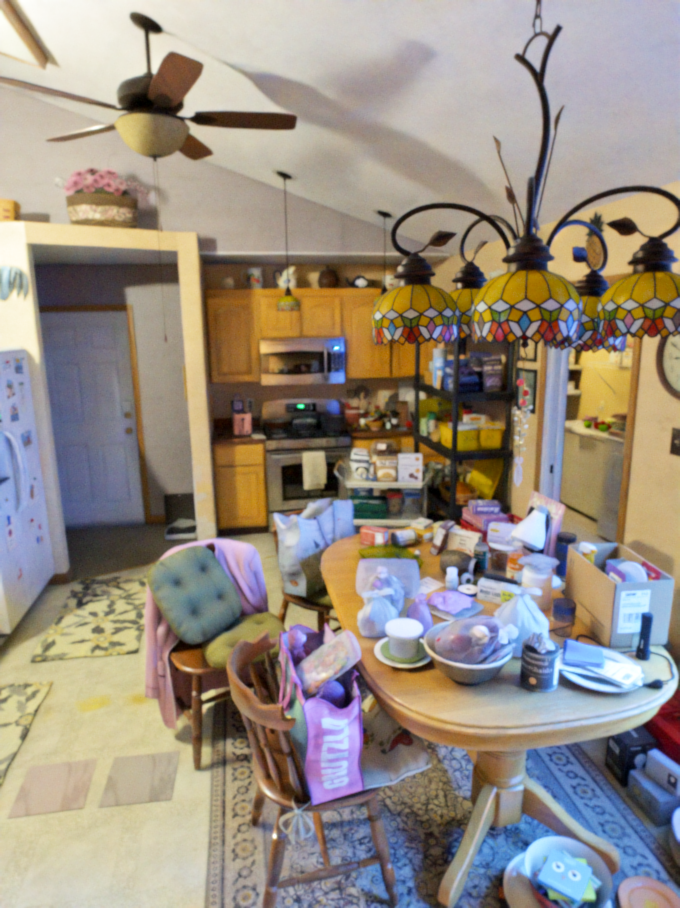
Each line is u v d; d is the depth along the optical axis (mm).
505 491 4132
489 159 2853
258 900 1870
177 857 2040
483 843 2070
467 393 3951
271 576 4420
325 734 1599
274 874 1736
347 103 2735
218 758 2517
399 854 2033
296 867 1989
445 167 3132
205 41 2550
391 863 1824
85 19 2680
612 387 6087
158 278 5232
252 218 4616
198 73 2148
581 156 2516
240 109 3221
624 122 2144
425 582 2477
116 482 5545
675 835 2033
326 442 5131
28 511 3807
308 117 3042
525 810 2053
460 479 4650
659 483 2667
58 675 3159
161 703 2595
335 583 2484
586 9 1634
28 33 2990
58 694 2990
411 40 2065
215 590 2629
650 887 1866
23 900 1874
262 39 2383
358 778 1695
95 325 5222
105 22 2652
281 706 1605
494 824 2050
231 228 4604
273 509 5173
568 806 2223
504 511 4155
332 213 4716
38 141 4236
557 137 2421
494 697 1695
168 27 2522
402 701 1685
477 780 2084
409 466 4092
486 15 1801
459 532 2714
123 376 5355
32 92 4065
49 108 4204
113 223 4136
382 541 2869
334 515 3103
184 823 2186
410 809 2229
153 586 2456
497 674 1720
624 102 2020
